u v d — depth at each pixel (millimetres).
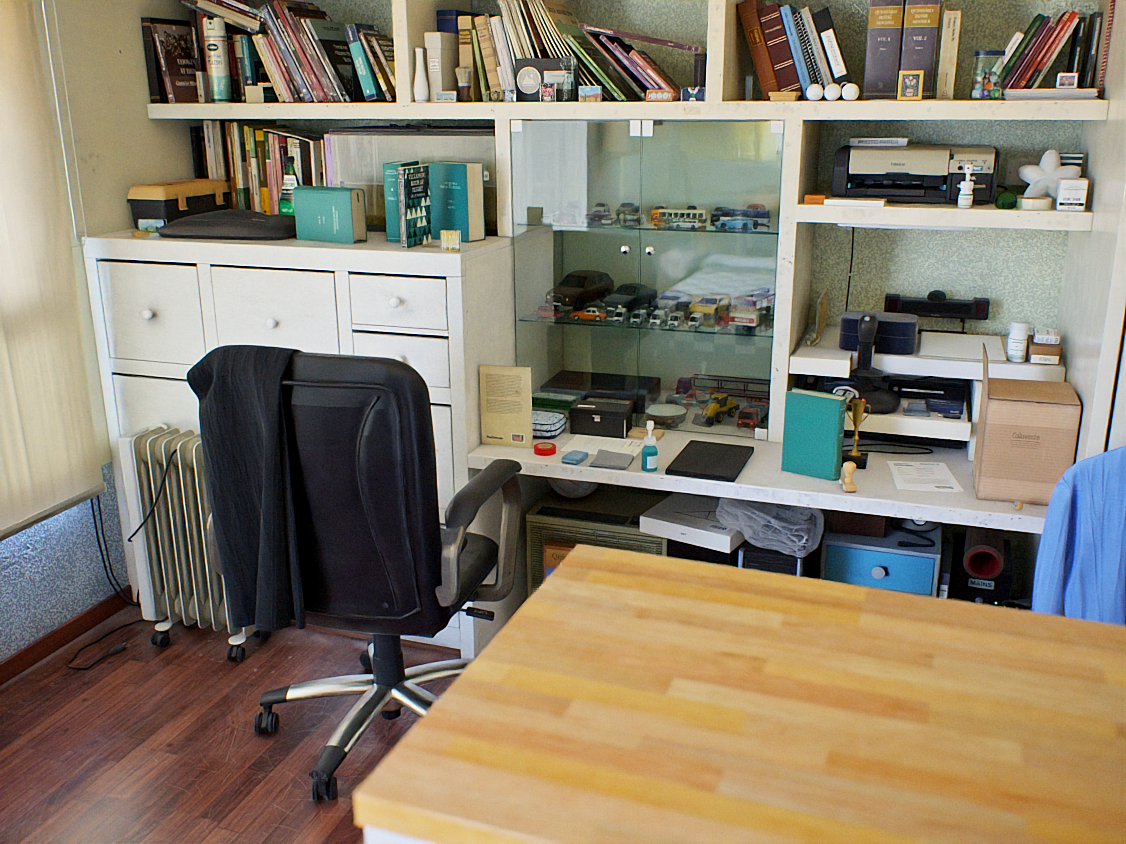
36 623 3102
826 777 1069
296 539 2276
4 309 2854
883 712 1180
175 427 3213
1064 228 2579
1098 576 2354
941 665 1276
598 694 1219
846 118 2673
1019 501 2473
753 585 1486
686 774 1075
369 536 2283
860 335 2836
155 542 3150
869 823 1001
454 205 2946
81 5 3054
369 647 2949
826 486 2637
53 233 2985
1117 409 2283
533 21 2998
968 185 2643
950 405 2825
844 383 3048
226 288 3007
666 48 3215
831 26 2764
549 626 1375
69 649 3182
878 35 2730
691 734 1142
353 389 2161
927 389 2955
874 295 3217
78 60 3062
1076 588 2374
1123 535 2309
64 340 3061
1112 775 1069
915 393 2958
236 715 2837
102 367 3242
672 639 1341
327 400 2176
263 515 2238
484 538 2767
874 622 1380
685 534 2945
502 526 2655
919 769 1080
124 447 3049
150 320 3131
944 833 987
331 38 3229
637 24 3223
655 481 2728
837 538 3032
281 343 2998
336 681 2725
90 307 3193
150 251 3060
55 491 3083
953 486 2625
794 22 2797
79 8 3048
